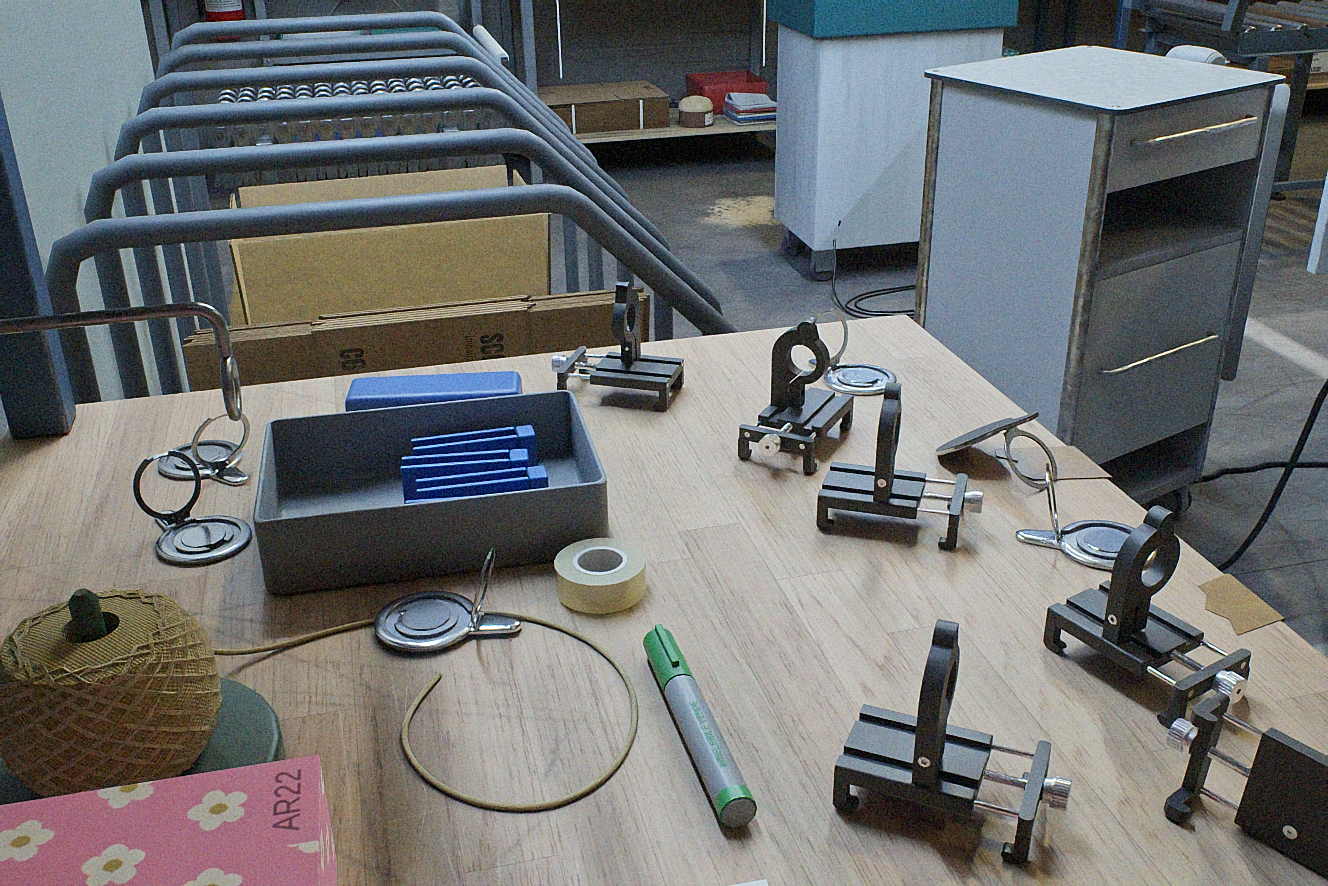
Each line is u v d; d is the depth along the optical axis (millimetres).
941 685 529
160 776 556
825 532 791
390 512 726
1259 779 542
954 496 778
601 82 5522
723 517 810
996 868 538
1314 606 2313
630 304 959
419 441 839
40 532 806
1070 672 659
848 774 560
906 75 3694
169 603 579
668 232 4436
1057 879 532
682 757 605
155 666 543
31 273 883
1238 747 605
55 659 539
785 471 865
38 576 759
